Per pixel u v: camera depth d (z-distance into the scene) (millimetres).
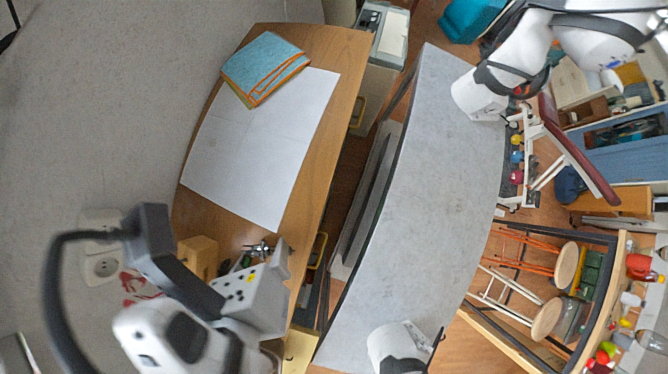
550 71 588
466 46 1208
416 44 1216
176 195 268
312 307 411
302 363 282
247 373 60
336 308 378
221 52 271
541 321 369
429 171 369
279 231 256
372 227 392
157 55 150
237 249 255
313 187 260
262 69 261
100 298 112
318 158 264
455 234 352
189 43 192
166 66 174
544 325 364
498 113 371
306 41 289
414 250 353
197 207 264
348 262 830
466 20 919
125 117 141
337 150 264
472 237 349
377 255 356
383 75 465
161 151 224
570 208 886
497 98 286
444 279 342
